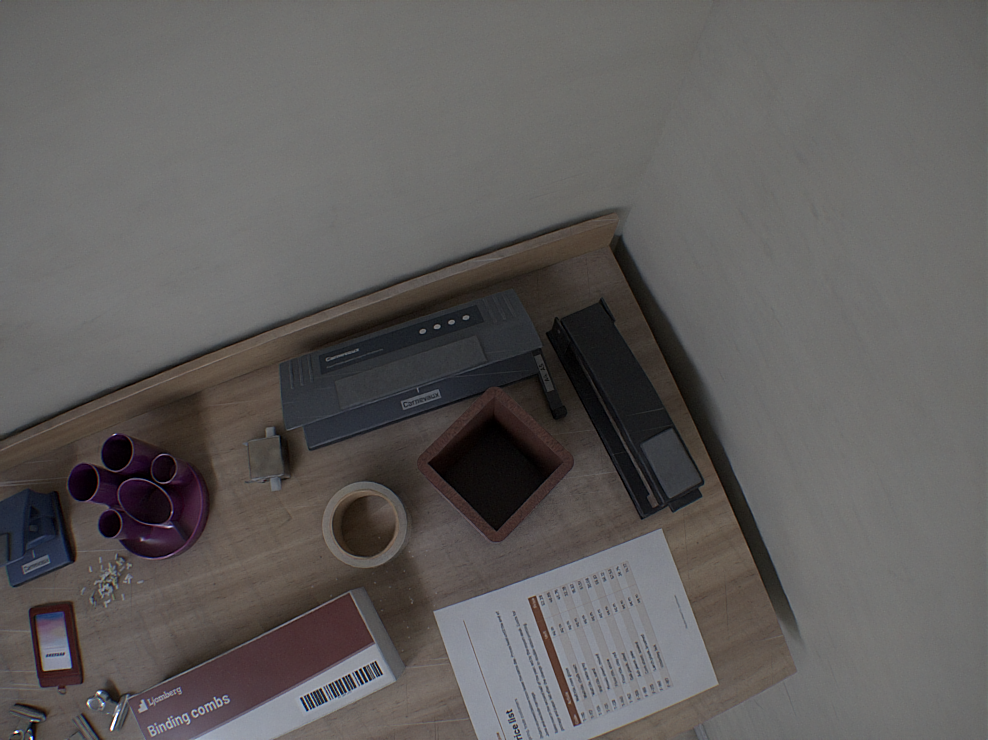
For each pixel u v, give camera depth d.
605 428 0.744
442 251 0.728
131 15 0.291
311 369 0.688
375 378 0.663
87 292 0.512
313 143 0.468
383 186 0.561
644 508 0.717
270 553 0.703
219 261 0.565
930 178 0.329
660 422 0.674
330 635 0.609
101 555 0.693
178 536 0.698
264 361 0.752
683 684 0.667
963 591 0.404
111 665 0.654
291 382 0.679
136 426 0.743
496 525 0.709
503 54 0.452
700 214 0.638
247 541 0.706
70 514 0.706
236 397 0.757
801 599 0.696
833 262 0.457
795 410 0.590
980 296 0.322
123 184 0.415
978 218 0.303
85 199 0.408
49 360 0.583
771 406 0.635
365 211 0.588
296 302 0.704
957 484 0.389
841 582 0.593
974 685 0.407
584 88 0.529
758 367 0.635
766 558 0.764
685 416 0.761
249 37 0.347
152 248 0.501
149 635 0.668
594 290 0.808
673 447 0.656
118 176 0.405
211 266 0.566
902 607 0.493
